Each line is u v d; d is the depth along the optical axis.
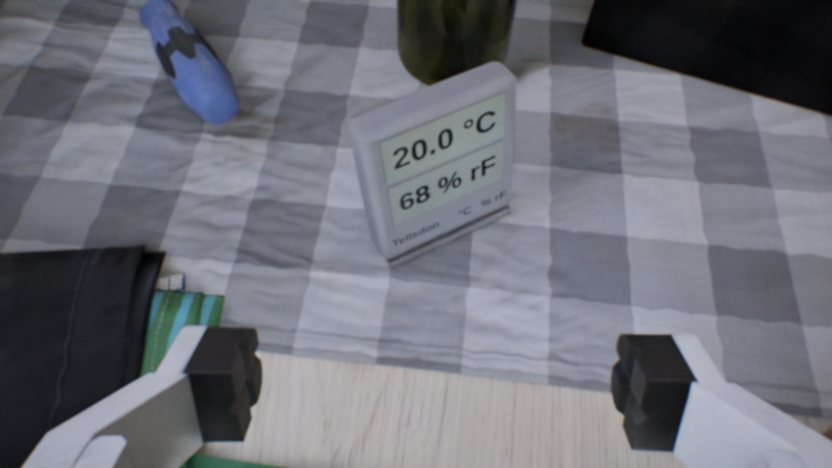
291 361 0.252
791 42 0.292
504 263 0.274
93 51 0.340
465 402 0.243
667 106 0.320
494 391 0.246
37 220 0.285
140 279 0.260
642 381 0.116
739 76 0.318
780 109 0.319
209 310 0.258
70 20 0.352
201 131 0.311
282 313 0.262
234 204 0.289
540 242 0.279
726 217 0.286
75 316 0.247
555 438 0.237
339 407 0.242
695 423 0.115
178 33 0.307
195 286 0.268
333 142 0.308
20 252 0.269
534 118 0.316
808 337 0.256
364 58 0.337
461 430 0.238
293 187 0.294
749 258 0.275
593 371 0.249
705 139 0.309
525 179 0.297
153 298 0.256
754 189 0.294
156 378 0.115
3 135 0.310
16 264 0.262
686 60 0.322
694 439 0.116
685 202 0.290
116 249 0.270
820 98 0.310
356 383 0.247
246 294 0.266
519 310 0.262
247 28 0.349
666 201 0.290
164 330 0.249
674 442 0.121
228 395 0.119
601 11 0.319
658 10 0.306
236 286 0.268
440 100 0.225
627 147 0.307
